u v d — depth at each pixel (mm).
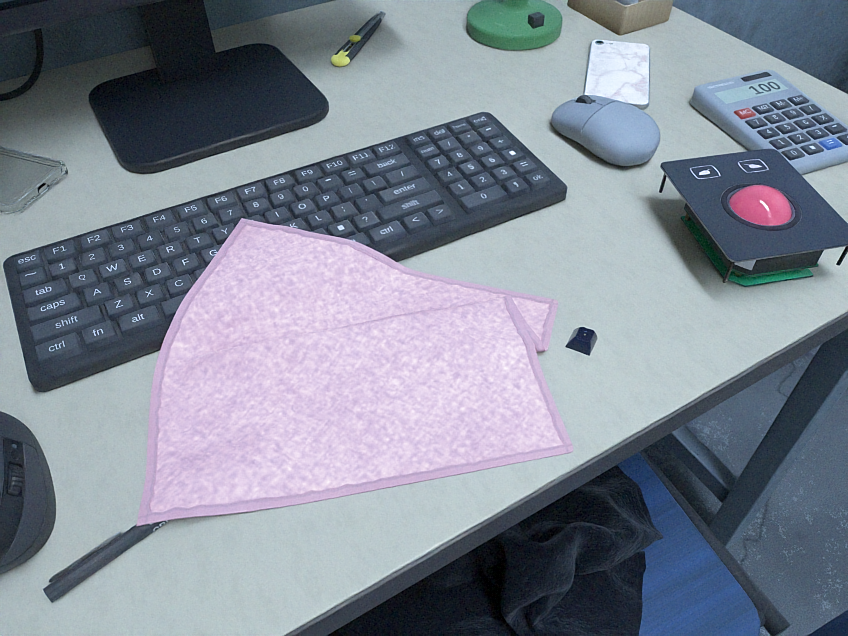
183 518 407
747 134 653
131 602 374
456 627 648
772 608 677
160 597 376
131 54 799
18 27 560
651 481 758
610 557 652
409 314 503
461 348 483
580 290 533
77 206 608
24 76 766
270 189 583
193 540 398
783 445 929
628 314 516
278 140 676
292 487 418
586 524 642
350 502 413
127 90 720
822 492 1246
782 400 1384
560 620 642
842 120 695
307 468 427
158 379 472
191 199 614
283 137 680
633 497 729
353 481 421
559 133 682
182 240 548
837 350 797
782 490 1249
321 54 796
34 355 474
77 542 397
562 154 657
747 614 661
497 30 792
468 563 675
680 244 569
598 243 570
